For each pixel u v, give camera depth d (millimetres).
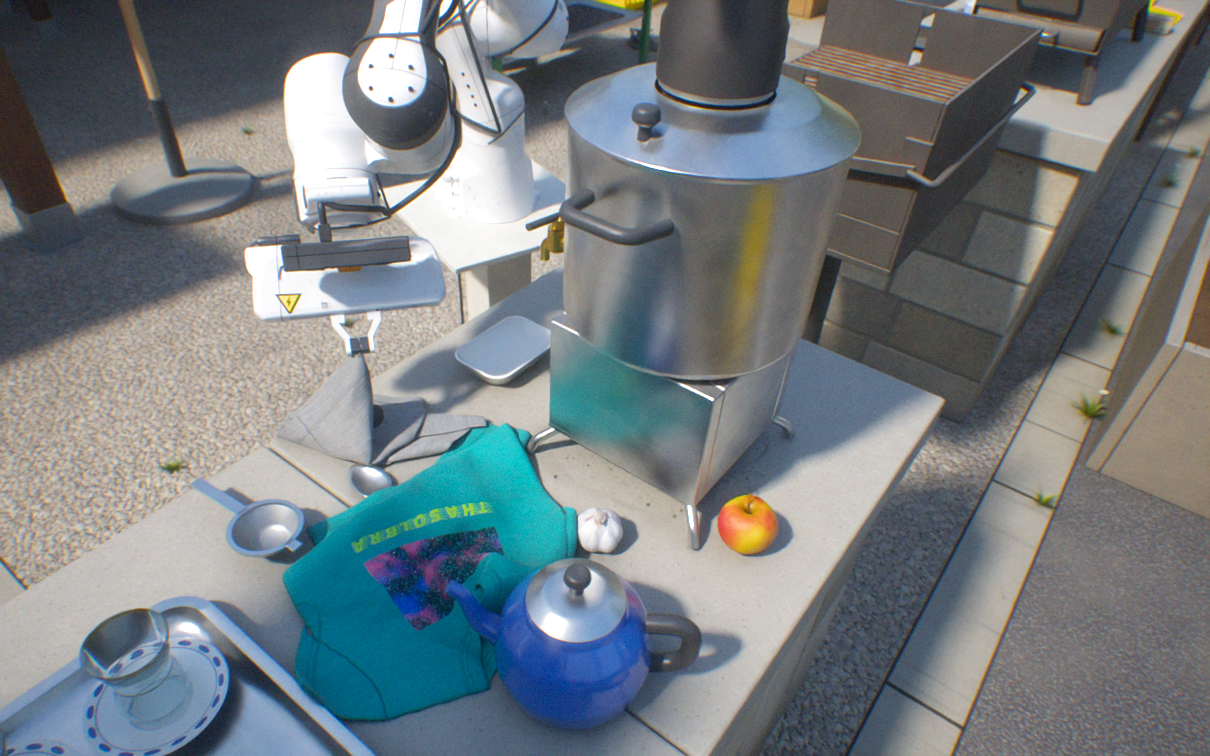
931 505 1863
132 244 2625
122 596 751
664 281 656
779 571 806
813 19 5153
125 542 800
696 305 665
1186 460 1824
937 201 1286
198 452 1897
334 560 766
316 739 645
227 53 4152
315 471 887
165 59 4040
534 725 670
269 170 3098
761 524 786
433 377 1024
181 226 2731
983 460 1989
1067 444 2049
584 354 798
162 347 2205
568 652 618
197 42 4271
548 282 1213
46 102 3536
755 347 707
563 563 665
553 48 1277
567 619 619
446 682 690
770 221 620
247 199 2892
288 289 825
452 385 1013
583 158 650
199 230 2714
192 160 3017
